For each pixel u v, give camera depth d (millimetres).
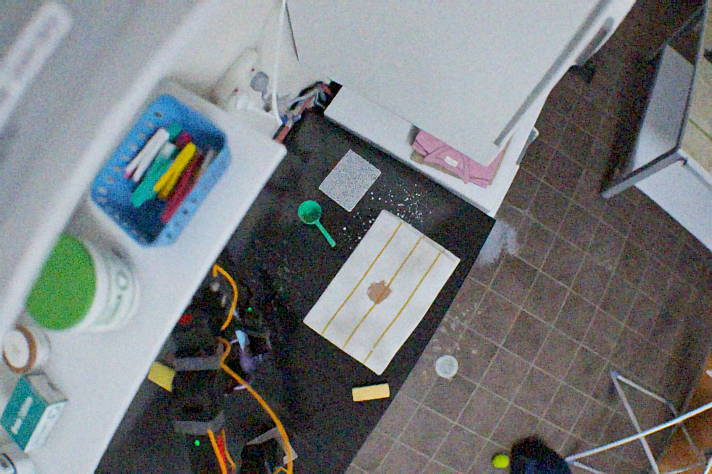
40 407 428
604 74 2203
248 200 553
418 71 747
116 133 254
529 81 594
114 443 932
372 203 1086
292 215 1077
